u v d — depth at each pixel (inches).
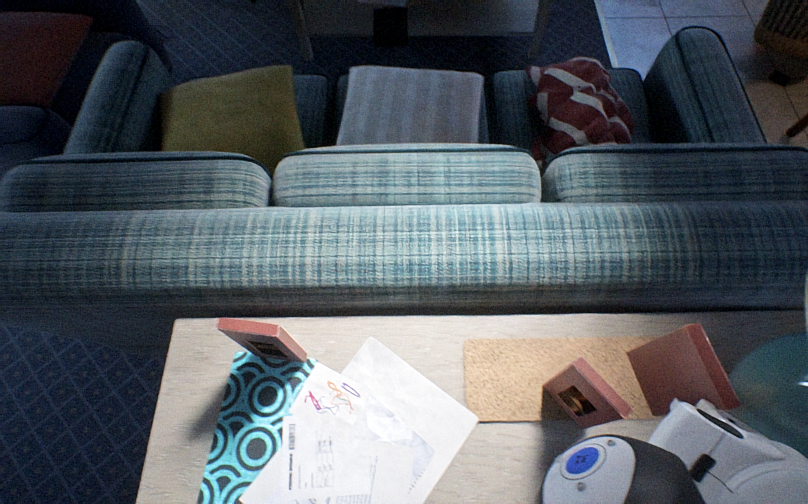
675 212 29.79
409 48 84.04
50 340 61.73
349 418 27.61
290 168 31.81
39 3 59.89
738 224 29.29
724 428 13.28
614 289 29.25
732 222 29.35
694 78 49.17
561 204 30.76
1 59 52.88
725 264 28.67
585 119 48.32
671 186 30.99
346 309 31.29
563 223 29.47
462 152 32.35
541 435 27.12
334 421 27.57
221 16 88.94
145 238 29.74
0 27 54.82
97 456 55.38
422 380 28.60
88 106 47.99
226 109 48.81
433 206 30.86
